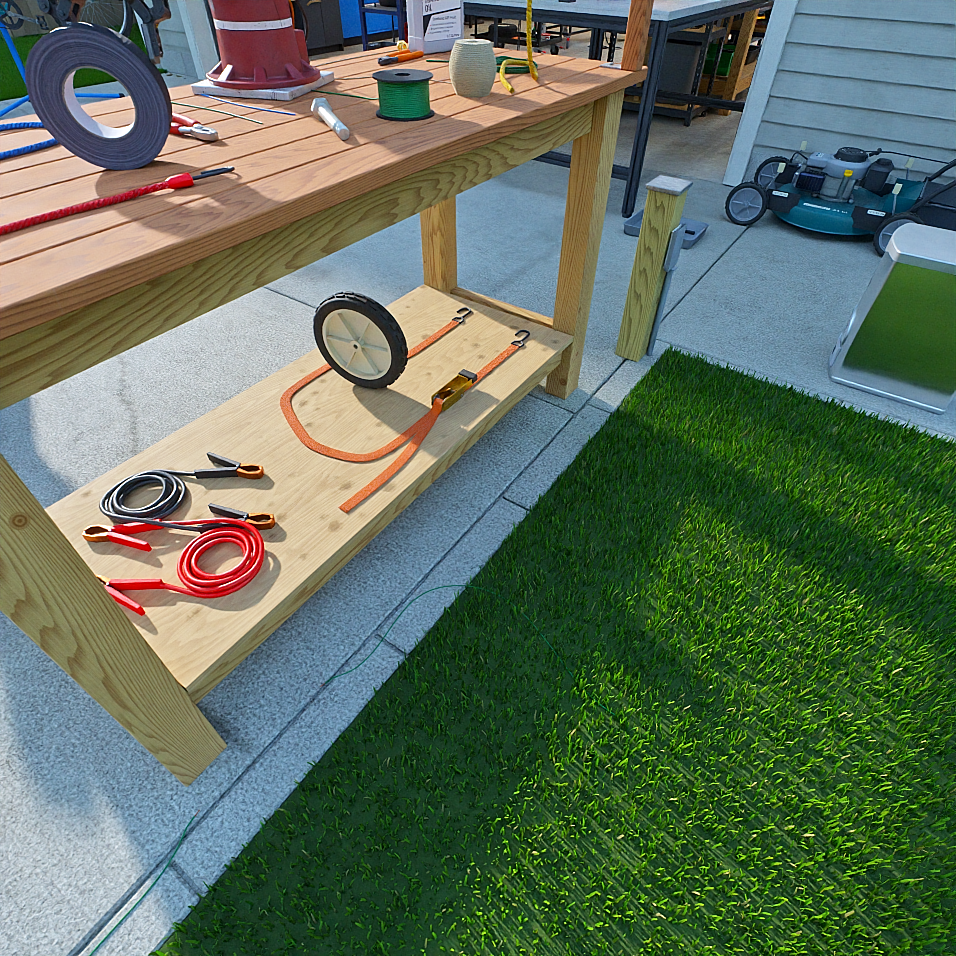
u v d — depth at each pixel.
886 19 2.647
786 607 1.306
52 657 0.692
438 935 0.879
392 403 1.448
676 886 0.909
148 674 0.833
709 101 4.033
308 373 1.539
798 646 1.204
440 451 1.320
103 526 1.123
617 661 1.189
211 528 1.129
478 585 1.340
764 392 1.864
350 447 1.327
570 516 1.497
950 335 1.685
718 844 0.950
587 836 0.976
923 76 2.679
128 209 0.648
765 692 1.161
